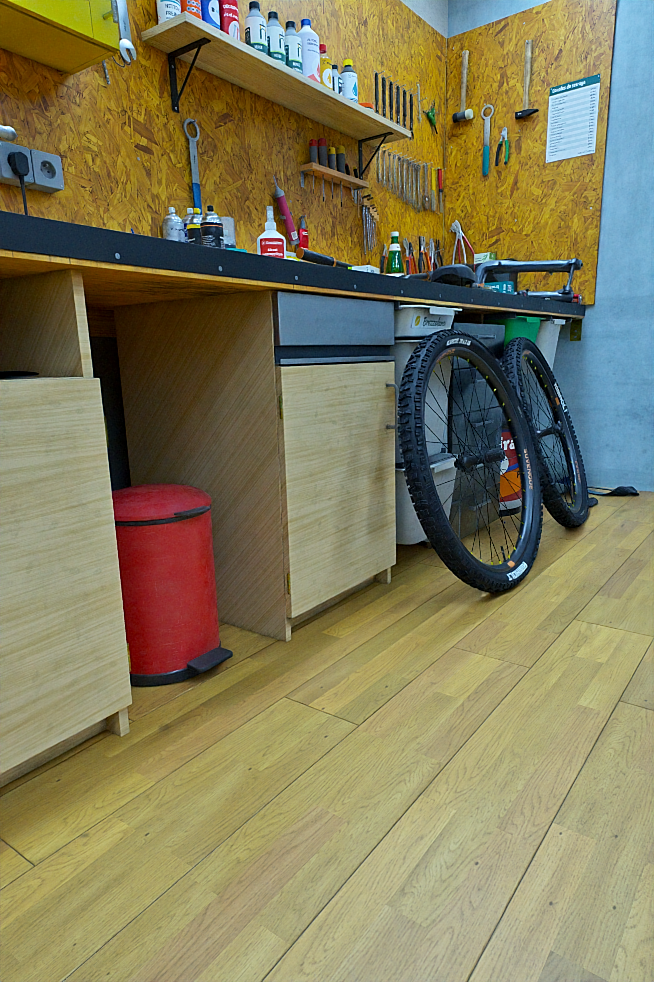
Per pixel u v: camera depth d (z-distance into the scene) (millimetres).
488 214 3137
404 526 1844
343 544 1604
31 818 946
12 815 954
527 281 3085
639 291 2829
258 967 707
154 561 1256
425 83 3002
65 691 1017
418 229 3088
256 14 2012
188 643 1319
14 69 1538
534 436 2088
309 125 2386
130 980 699
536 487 2010
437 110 3115
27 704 968
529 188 3006
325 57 2421
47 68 1599
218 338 1437
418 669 1344
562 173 2912
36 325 1055
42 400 937
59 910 789
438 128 3140
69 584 1002
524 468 2013
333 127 2480
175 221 1861
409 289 1696
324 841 880
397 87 2810
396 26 2769
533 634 1497
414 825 905
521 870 825
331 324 1472
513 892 794
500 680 1292
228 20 1928
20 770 1035
